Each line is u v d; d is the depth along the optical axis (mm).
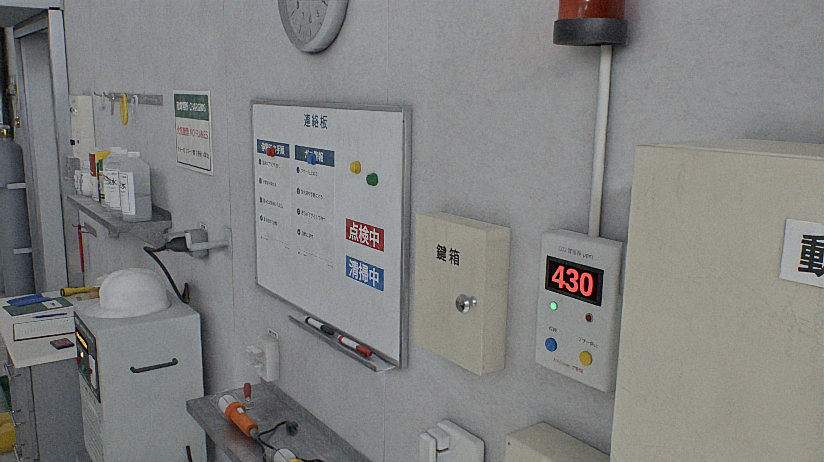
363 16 1583
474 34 1290
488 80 1273
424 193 1466
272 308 2162
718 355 720
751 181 673
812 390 646
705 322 728
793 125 847
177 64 2643
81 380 2671
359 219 1665
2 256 5912
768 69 864
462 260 1291
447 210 1409
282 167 1972
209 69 2382
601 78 1045
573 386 1182
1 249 5904
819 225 623
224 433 1955
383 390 1681
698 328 735
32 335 2917
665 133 990
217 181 2430
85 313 2505
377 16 1538
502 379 1327
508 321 1296
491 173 1292
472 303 1269
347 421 1844
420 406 1560
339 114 1689
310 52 1799
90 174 3423
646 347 791
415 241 1510
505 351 1312
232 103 2250
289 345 2089
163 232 2974
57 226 5890
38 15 4594
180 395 2541
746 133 895
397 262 1552
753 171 670
